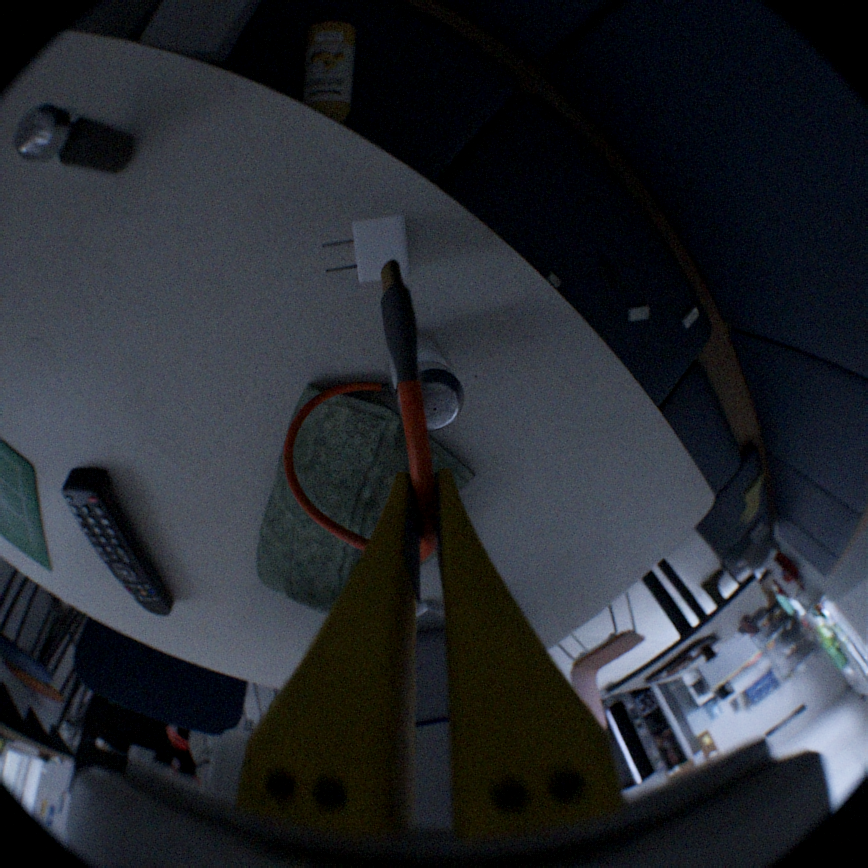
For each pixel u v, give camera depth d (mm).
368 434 224
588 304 512
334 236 175
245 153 137
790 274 281
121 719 799
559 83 292
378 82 298
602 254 472
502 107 343
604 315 526
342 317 201
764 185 208
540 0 160
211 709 474
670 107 216
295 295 189
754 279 360
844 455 406
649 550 407
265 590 314
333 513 228
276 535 243
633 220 444
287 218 164
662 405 665
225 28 178
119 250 143
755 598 909
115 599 297
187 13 139
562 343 234
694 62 135
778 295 335
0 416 159
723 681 3470
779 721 2375
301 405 218
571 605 435
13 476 187
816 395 402
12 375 149
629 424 283
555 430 271
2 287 113
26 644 806
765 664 3232
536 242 450
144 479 227
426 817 185
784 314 352
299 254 177
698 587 2453
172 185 134
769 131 142
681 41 121
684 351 588
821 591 1254
